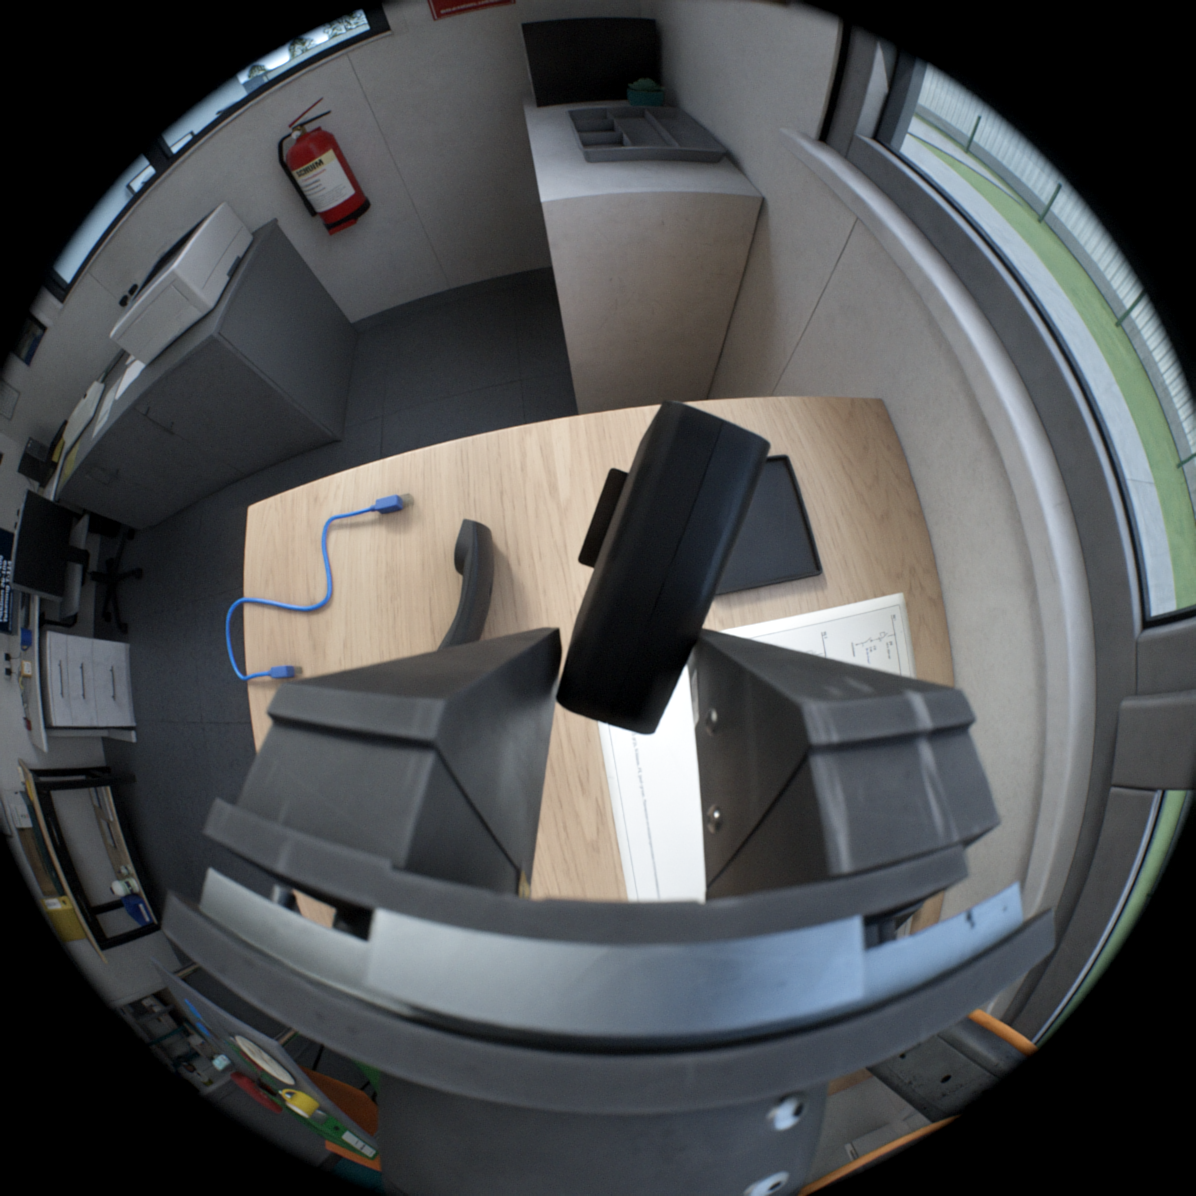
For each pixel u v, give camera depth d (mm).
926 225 199
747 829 59
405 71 346
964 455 278
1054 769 161
